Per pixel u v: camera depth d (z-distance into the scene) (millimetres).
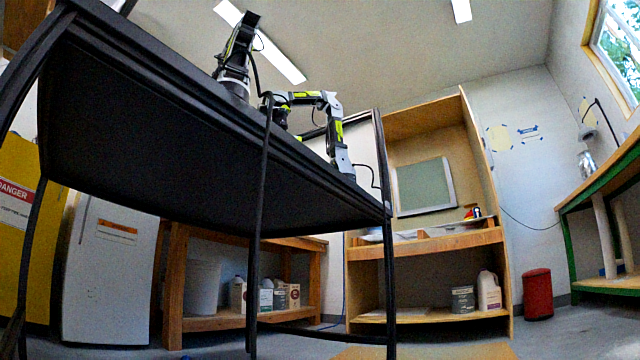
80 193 869
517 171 1843
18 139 623
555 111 1728
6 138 563
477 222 1514
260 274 2506
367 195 869
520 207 1740
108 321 820
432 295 1928
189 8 1626
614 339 408
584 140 1358
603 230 910
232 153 555
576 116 1546
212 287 1494
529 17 1458
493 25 1657
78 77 283
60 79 272
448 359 955
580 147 1502
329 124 1029
